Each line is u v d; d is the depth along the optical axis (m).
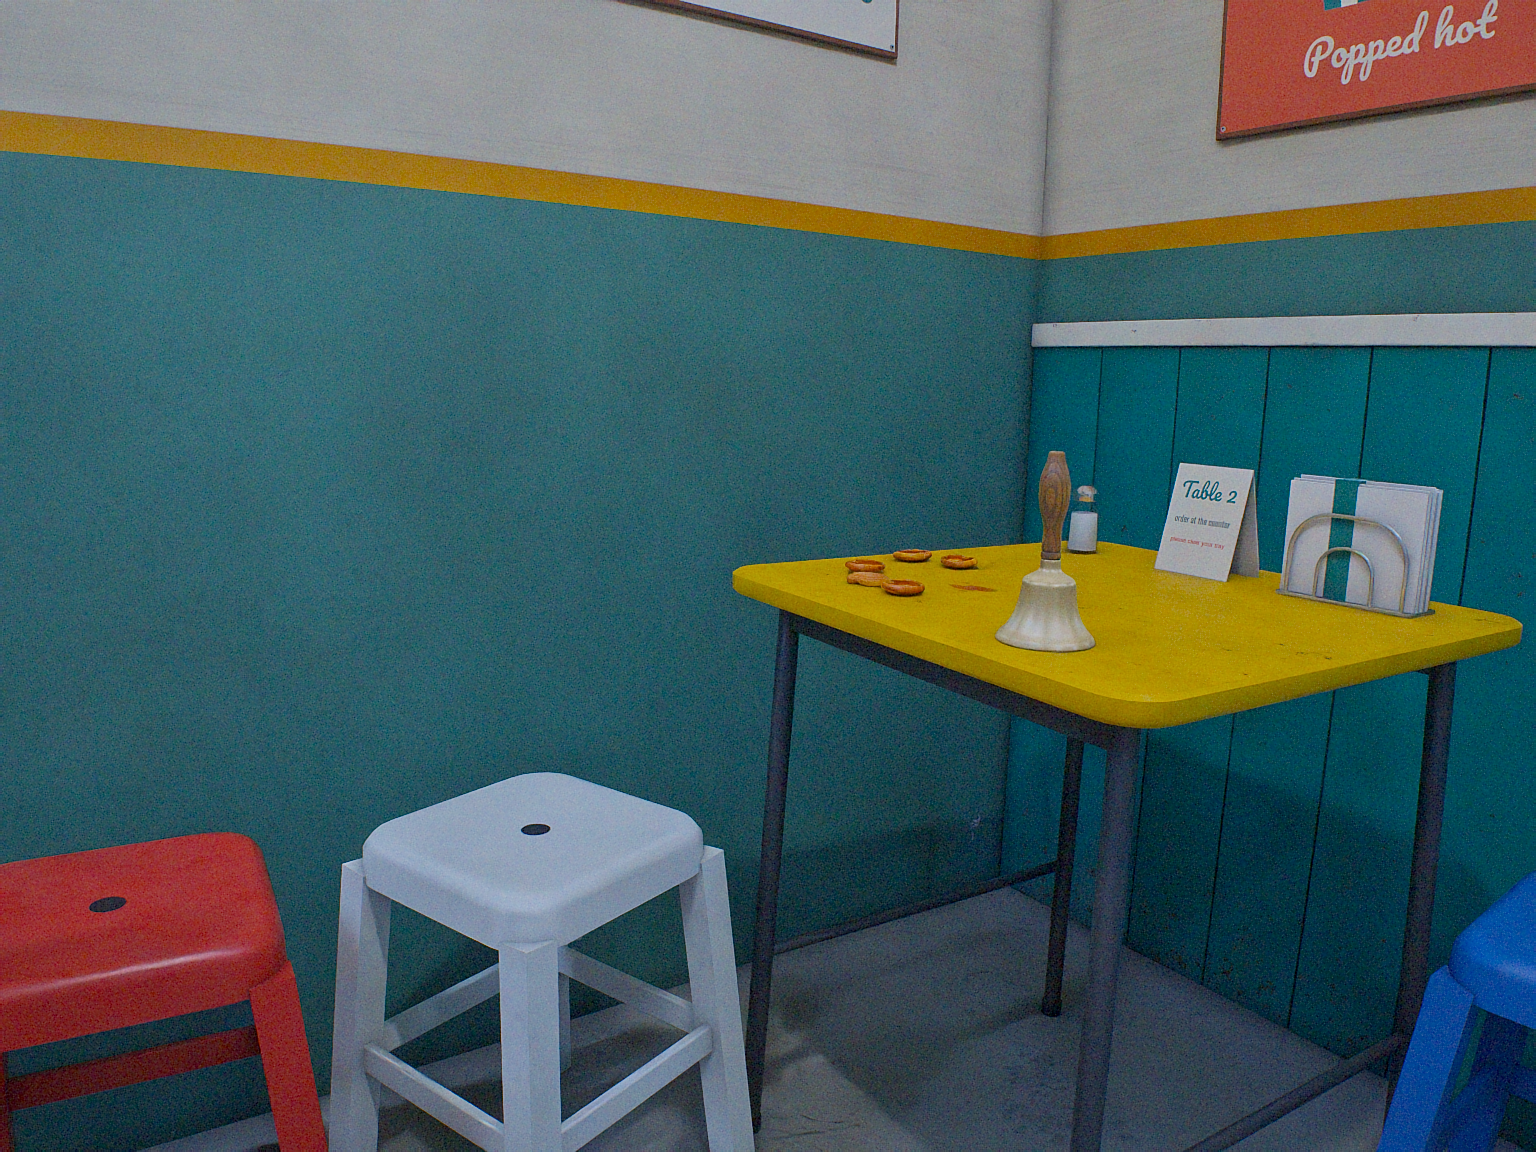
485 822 1.188
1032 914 1.945
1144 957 1.798
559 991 1.424
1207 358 1.617
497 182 1.335
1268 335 1.523
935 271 1.751
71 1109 1.221
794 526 1.674
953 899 1.460
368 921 1.143
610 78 1.395
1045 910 1.961
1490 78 1.256
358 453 1.295
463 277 1.331
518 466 1.411
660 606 1.564
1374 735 1.450
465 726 1.427
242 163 1.173
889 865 1.908
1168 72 1.638
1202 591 1.163
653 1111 1.390
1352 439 1.444
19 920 0.932
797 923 1.809
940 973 1.742
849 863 1.853
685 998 1.655
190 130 1.138
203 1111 1.308
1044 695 0.821
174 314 1.160
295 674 1.294
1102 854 0.839
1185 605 1.085
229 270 1.184
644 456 1.511
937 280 1.756
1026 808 2.000
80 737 1.172
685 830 1.177
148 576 1.187
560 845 1.135
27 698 1.137
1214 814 1.669
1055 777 1.936
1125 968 1.763
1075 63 1.781
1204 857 1.689
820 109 1.582
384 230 1.270
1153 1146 1.335
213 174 1.158
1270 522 1.554
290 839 1.321
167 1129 1.287
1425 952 1.119
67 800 1.174
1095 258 1.784
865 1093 1.437
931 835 1.955
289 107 1.190
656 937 1.653
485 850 1.116
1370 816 1.462
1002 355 1.864
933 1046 1.545
